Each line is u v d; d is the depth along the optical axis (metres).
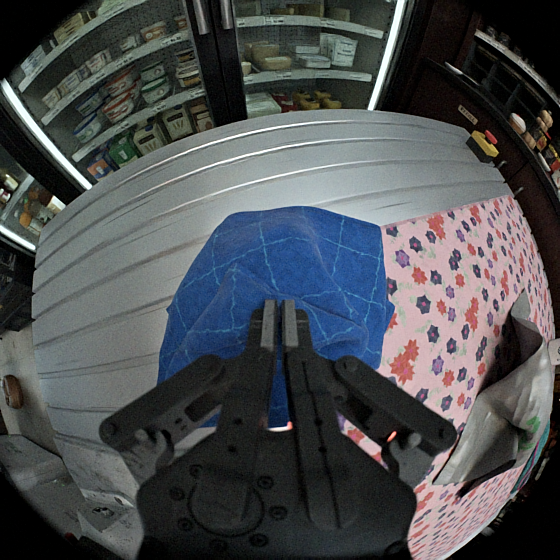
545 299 0.173
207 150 0.254
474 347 0.170
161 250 0.211
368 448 0.149
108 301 0.196
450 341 0.175
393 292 0.193
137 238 0.217
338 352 0.152
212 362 0.073
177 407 0.057
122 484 0.113
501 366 0.156
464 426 0.140
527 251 0.207
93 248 0.217
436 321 0.183
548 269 0.199
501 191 0.250
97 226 0.226
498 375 0.153
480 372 0.159
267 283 0.147
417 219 0.217
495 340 0.169
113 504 0.087
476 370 0.161
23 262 0.518
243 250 0.156
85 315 0.191
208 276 0.163
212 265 0.164
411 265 0.201
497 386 0.121
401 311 0.188
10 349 0.782
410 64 0.346
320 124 0.276
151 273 0.204
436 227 0.215
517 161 0.212
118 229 0.222
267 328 0.094
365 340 0.140
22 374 0.731
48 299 0.196
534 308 0.172
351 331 0.135
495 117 0.199
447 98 0.336
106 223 0.227
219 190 0.231
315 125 0.276
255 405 0.054
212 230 0.216
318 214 0.216
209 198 0.234
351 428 0.157
